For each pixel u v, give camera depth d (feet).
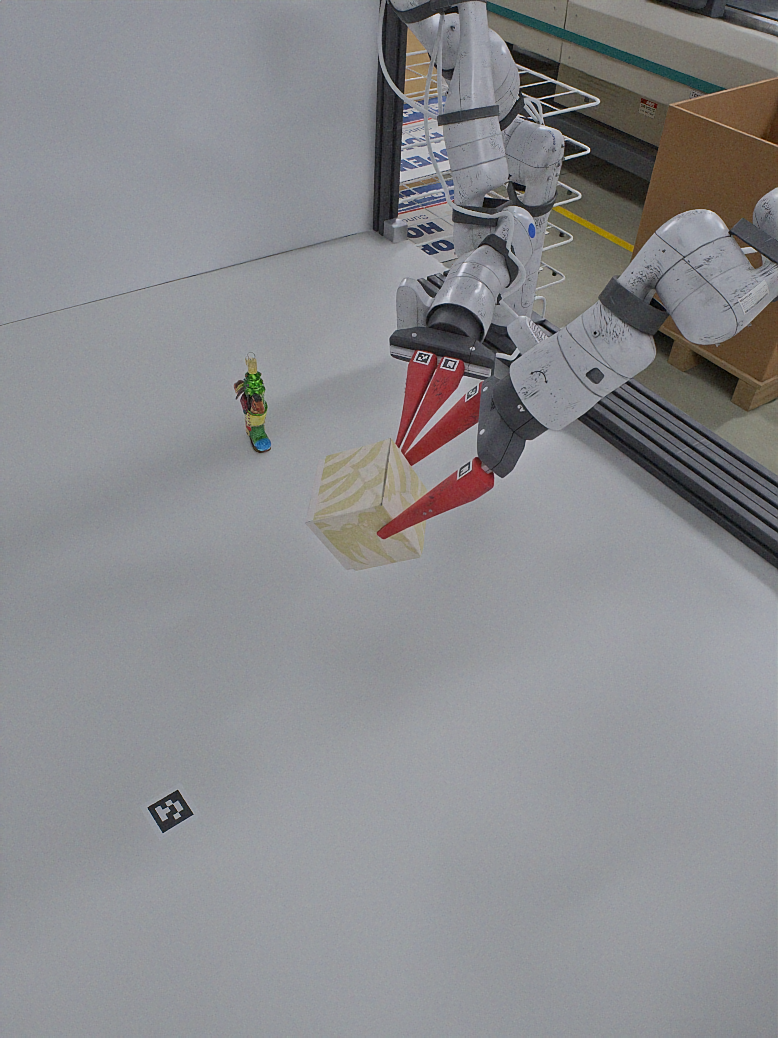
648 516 4.242
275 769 3.167
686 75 10.961
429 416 3.211
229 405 4.745
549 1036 2.574
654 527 4.187
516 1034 2.574
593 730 3.345
